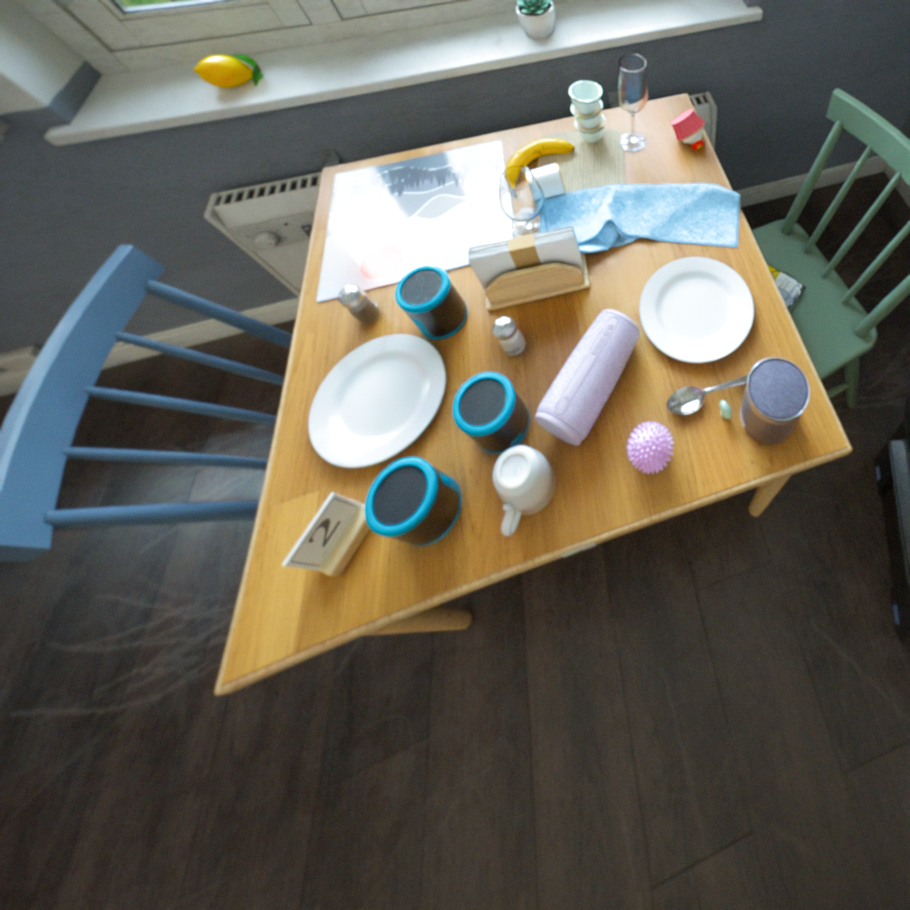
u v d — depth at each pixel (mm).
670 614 1232
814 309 1226
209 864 1045
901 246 1864
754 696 1151
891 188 1084
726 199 1060
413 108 1269
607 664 1181
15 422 715
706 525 1339
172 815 1081
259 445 1464
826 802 1068
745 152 1763
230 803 1085
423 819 1061
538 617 1230
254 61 1163
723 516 1351
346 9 1212
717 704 1144
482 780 1086
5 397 1565
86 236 1273
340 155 1306
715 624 1221
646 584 1266
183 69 1183
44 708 1177
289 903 1015
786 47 1475
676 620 1225
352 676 1179
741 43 1418
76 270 1336
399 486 659
